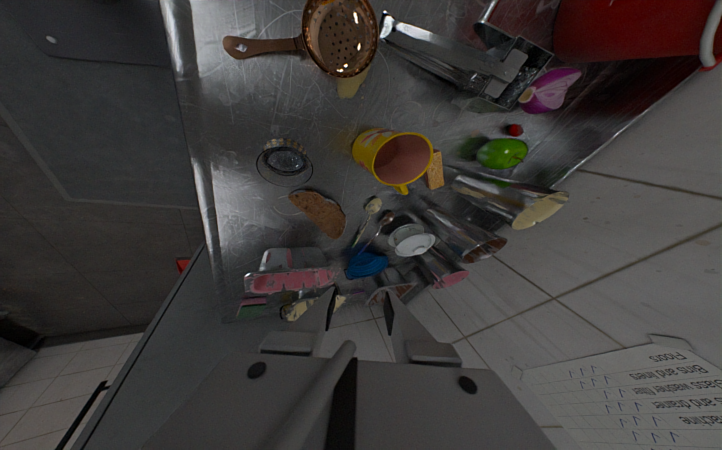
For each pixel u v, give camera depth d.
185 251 1.327
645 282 0.285
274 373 0.065
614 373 0.299
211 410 0.053
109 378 1.455
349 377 0.064
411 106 0.272
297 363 0.070
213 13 0.163
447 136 0.328
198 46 0.174
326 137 0.268
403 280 0.592
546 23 0.245
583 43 0.242
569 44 0.252
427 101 0.273
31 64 0.601
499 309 0.455
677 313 0.261
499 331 0.449
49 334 1.535
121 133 0.781
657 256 0.279
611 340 0.306
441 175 0.377
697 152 0.261
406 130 0.297
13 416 1.201
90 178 0.861
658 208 0.283
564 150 0.372
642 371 0.278
